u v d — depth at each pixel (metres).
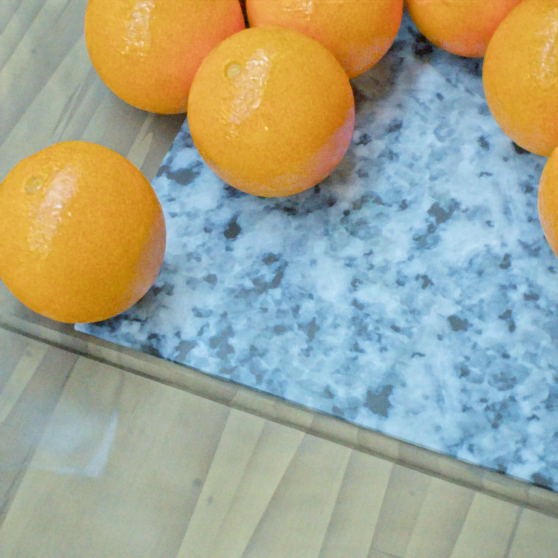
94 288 0.639
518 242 0.716
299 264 0.709
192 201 0.731
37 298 0.645
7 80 0.781
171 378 0.682
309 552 0.630
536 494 0.645
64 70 0.785
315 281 0.704
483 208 0.727
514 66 0.691
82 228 0.629
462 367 0.677
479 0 0.722
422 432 0.658
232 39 0.688
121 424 0.666
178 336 0.687
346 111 0.690
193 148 0.750
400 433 0.658
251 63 0.671
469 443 0.655
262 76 0.668
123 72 0.716
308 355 0.681
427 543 0.632
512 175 0.738
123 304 0.659
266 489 0.647
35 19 0.806
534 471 0.647
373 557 0.629
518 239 0.717
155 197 0.662
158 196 0.733
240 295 0.700
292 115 0.668
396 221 0.723
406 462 0.658
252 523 0.638
